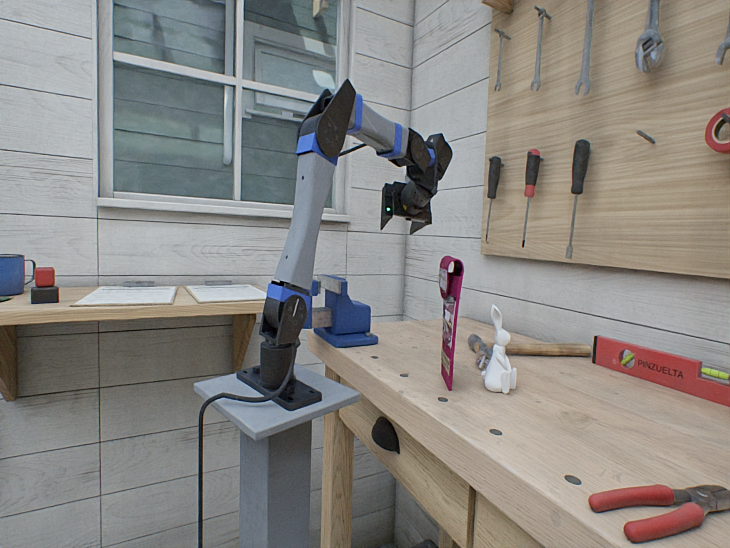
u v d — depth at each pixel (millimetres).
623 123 907
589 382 799
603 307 970
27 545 1194
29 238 1143
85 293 1098
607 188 940
